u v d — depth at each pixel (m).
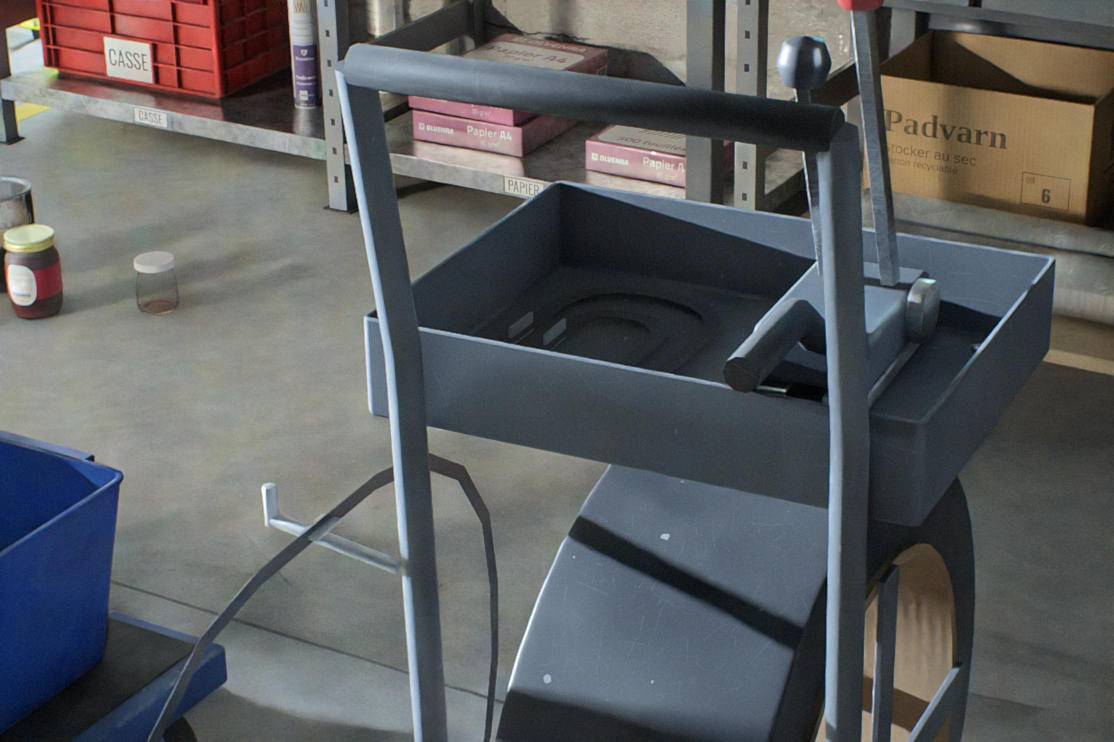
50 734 2.211
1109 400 3.226
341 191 3.916
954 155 3.405
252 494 3.013
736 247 1.706
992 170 3.384
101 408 3.252
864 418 1.361
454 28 4.126
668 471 1.464
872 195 1.539
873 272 1.622
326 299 3.592
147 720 2.270
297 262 3.731
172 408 3.249
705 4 3.079
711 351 1.629
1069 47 3.529
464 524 2.930
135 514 2.968
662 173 3.673
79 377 3.347
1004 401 1.535
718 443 1.439
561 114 1.325
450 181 3.795
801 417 1.406
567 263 1.775
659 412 1.450
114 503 2.254
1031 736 2.484
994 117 3.353
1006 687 2.572
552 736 1.581
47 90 4.176
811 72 1.480
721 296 1.718
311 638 2.688
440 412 1.526
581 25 4.093
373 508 2.973
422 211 3.929
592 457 1.485
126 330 3.496
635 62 4.065
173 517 2.959
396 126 3.957
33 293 3.505
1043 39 3.642
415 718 1.622
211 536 2.912
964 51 3.615
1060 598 2.743
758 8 3.394
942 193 3.437
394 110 4.055
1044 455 3.078
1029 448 3.097
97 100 4.124
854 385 1.343
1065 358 3.015
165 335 3.477
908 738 1.816
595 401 1.468
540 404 1.488
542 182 3.704
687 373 1.597
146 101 4.101
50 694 2.259
